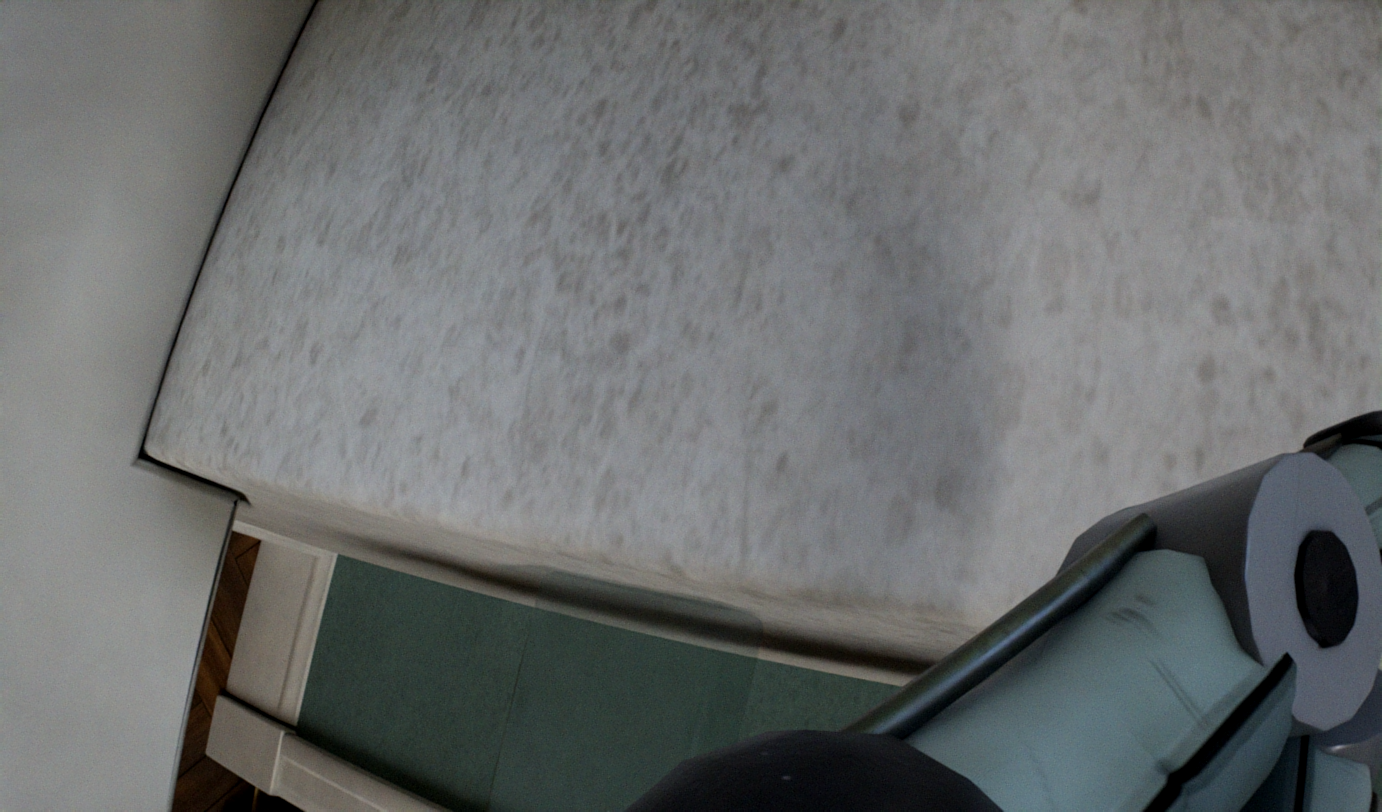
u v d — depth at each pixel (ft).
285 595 3.947
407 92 0.966
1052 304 0.565
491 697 3.307
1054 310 0.563
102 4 0.888
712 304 0.686
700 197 0.723
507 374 0.759
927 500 0.565
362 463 0.810
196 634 1.061
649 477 0.664
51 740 0.885
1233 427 0.488
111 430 0.961
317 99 1.061
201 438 0.954
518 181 0.828
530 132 0.843
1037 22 0.631
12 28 0.799
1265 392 0.484
